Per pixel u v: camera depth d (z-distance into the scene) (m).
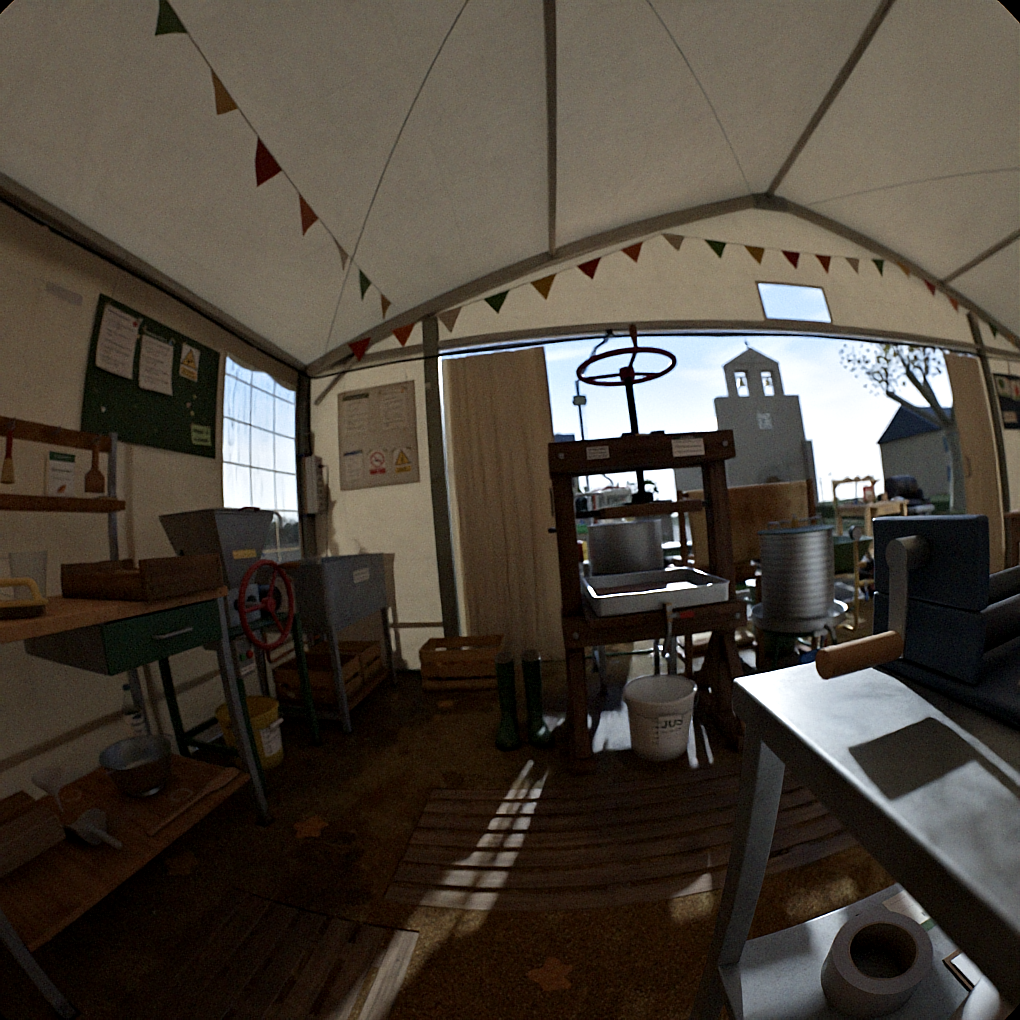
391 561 2.934
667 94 1.505
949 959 0.129
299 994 0.482
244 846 0.960
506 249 2.622
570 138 1.752
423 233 2.144
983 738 0.124
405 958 0.631
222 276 1.719
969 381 2.422
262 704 1.669
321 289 2.231
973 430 2.426
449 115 1.388
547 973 0.583
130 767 0.923
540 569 2.793
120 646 0.719
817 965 0.218
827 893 0.594
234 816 1.107
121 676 1.235
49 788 0.601
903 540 0.219
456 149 1.609
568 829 1.115
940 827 0.091
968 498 2.417
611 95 1.483
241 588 1.329
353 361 2.900
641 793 1.249
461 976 0.585
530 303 2.868
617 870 0.894
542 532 2.797
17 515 0.852
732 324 2.673
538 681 1.836
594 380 1.874
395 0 0.770
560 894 0.833
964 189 1.436
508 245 2.584
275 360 2.596
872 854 0.117
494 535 2.812
